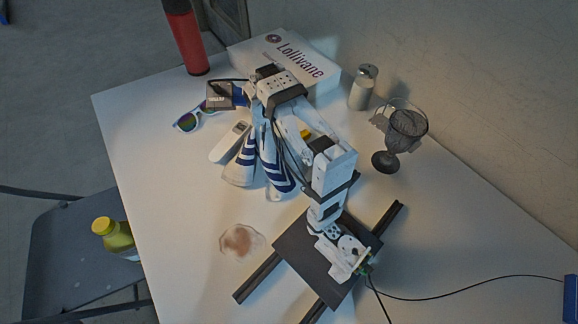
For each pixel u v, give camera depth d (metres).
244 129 0.624
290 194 0.568
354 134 0.680
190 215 0.532
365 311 0.438
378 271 0.477
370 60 0.790
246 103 0.392
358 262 0.385
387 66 0.745
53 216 0.812
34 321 0.593
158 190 0.565
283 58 0.766
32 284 0.696
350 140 0.667
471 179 0.605
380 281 0.466
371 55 0.777
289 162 0.599
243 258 0.484
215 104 0.378
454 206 0.561
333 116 0.719
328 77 0.719
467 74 0.568
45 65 2.000
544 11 0.421
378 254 0.495
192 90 0.769
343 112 0.729
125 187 0.567
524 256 0.500
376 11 0.692
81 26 2.365
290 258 0.461
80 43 2.197
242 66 0.757
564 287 0.467
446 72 0.606
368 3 0.701
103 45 2.188
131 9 2.589
